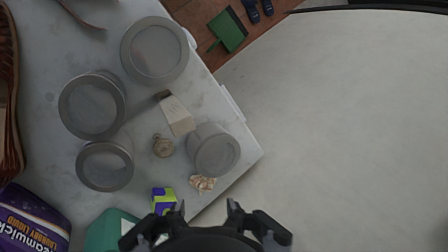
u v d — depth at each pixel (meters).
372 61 0.464
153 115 0.267
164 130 0.286
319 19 0.852
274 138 0.497
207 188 0.330
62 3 0.145
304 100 0.527
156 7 0.206
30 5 0.129
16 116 0.164
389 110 0.344
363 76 0.451
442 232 0.153
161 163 0.307
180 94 0.274
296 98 0.552
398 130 0.305
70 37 0.172
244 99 0.706
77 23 0.169
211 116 0.315
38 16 0.140
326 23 0.781
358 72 0.472
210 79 0.286
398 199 0.234
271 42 0.952
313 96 0.517
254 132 0.556
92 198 0.269
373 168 0.297
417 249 0.167
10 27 0.120
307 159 0.399
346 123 0.397
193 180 0.339
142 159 0.287
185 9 0.922
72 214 0.260
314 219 0.305
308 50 0.700
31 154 0.194
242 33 1.131
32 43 0.149
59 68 0.179
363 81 0.441
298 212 0.332
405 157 0.266
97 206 0.280
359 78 0.456
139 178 0.298
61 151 0.218
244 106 0.675
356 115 0.393
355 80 0.461
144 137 0.274
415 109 0.301
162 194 0.310
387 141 0.308
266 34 1.082
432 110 0.271
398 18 0.509
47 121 0.194
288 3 1.180
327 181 0.339
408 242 0.183
